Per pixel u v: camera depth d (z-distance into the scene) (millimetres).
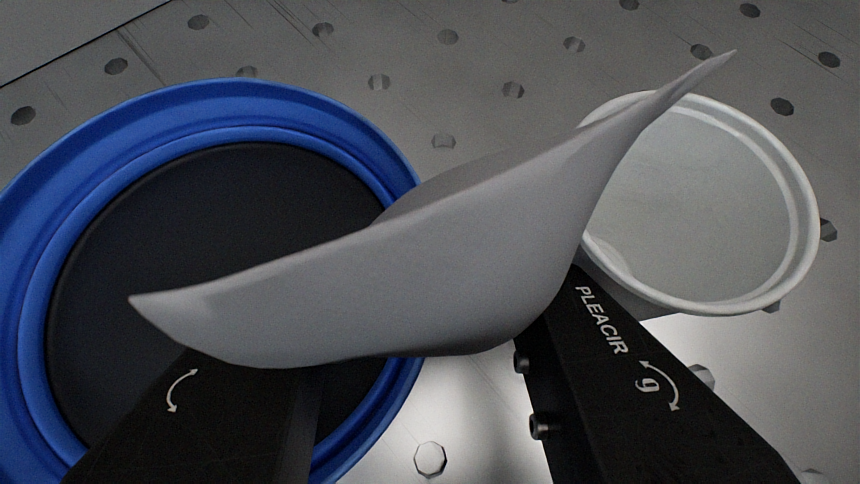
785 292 109
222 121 215
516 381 181
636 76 246
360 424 164
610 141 55
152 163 210
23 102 233
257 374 86
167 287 189
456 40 262
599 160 56
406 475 167
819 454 172
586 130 52
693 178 153
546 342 101
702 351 187
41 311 182
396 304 54
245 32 255
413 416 175
